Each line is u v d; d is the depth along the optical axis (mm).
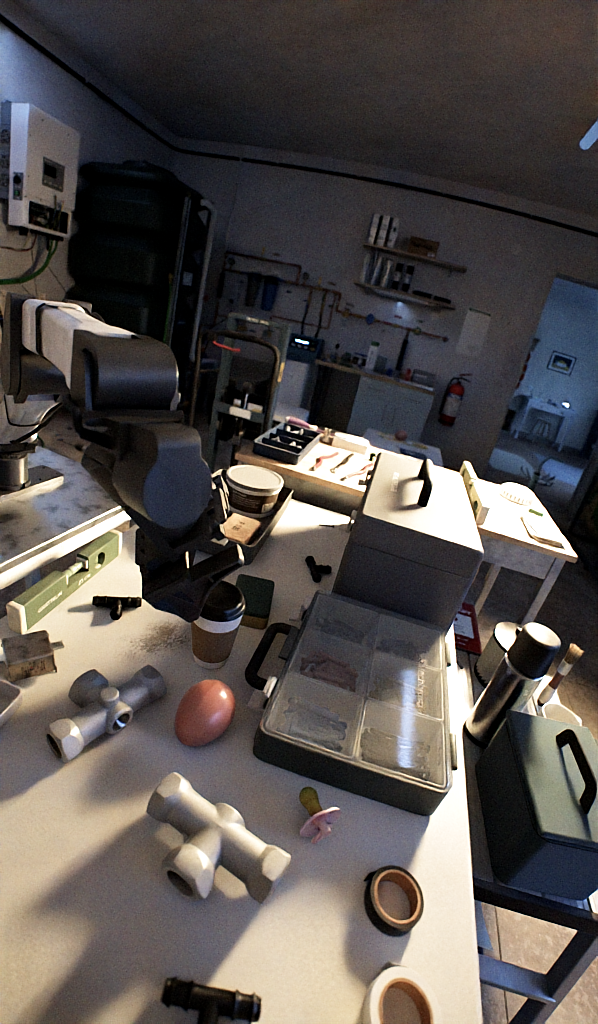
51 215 2562
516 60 1696
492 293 3547
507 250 3398
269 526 827
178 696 480
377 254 3647
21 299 422
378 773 393
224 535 395
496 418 3908
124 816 345
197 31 2006
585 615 2287
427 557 611
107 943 263
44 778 355
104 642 524
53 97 2395
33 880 284
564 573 2744
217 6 1783
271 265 3898
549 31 1478
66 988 236
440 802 393
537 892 531
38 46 2150
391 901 328
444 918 321
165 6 1842
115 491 344
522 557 1033
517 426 7933
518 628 917
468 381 3758
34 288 2804
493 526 1045
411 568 623
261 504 913
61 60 2346
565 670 833
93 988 239
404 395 3534
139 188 2717
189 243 3169
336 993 265
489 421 3933
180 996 238
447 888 344
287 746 407
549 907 515
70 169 2497
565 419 7579
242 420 2149
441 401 3978
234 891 312
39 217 2446
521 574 2591
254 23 1863
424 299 3526
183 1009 241
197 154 3658
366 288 3653
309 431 1347
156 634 561
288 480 1109
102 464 318
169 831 343
